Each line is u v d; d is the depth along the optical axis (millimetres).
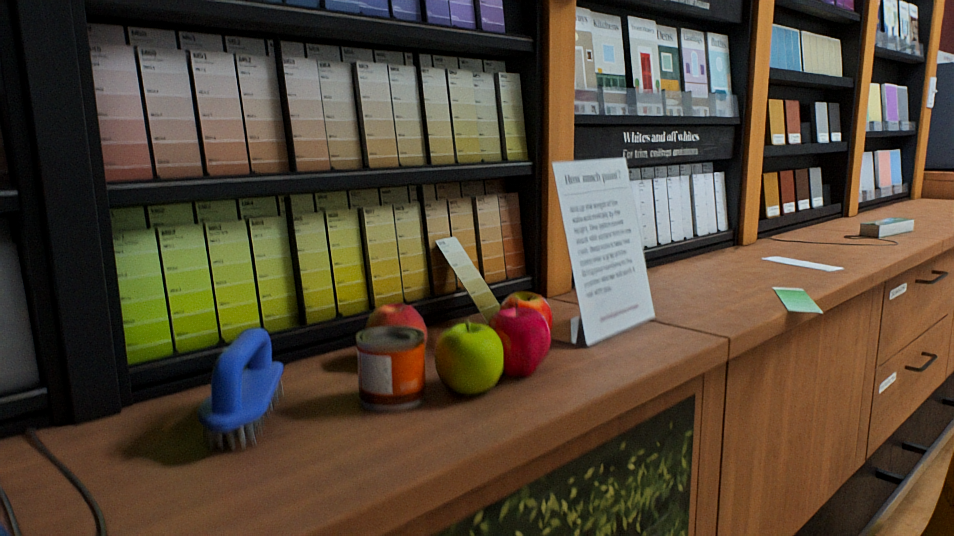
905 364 1736
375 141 910
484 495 656
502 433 638
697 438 962
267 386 668
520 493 694
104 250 677
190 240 774
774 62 1766
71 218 641
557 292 1174
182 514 509
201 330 782
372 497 528
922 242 1680
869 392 1544
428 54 1016
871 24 2078
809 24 2010
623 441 821
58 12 612
